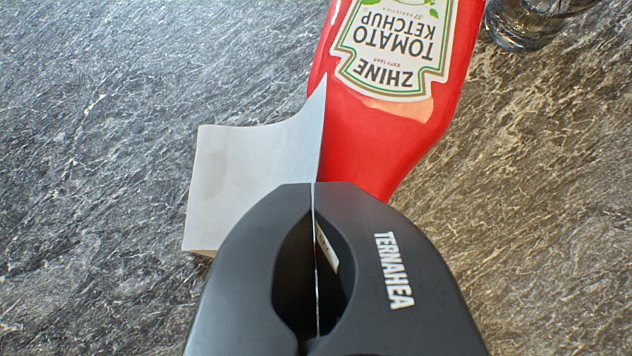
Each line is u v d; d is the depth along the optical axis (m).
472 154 0.218
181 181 0.236
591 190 0.209
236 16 0.245
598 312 0.201
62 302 0.236
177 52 0.247
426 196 0.219
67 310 0.235
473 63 0.225
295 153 0.206
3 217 0.247
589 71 0.217
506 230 0.211
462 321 0.076
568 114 0.215
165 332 0.226
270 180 0.220
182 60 0.246
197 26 0.248
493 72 0.223
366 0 0.187
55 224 0.242
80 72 0.253
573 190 0.210
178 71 0.245
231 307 0.081
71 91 0.252
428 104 0.180
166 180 0.237
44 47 0.259
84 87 0.252
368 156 0.185
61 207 0.243
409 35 0.182
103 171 0.243
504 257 0.210
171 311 0.227
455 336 0.073
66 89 0.253
